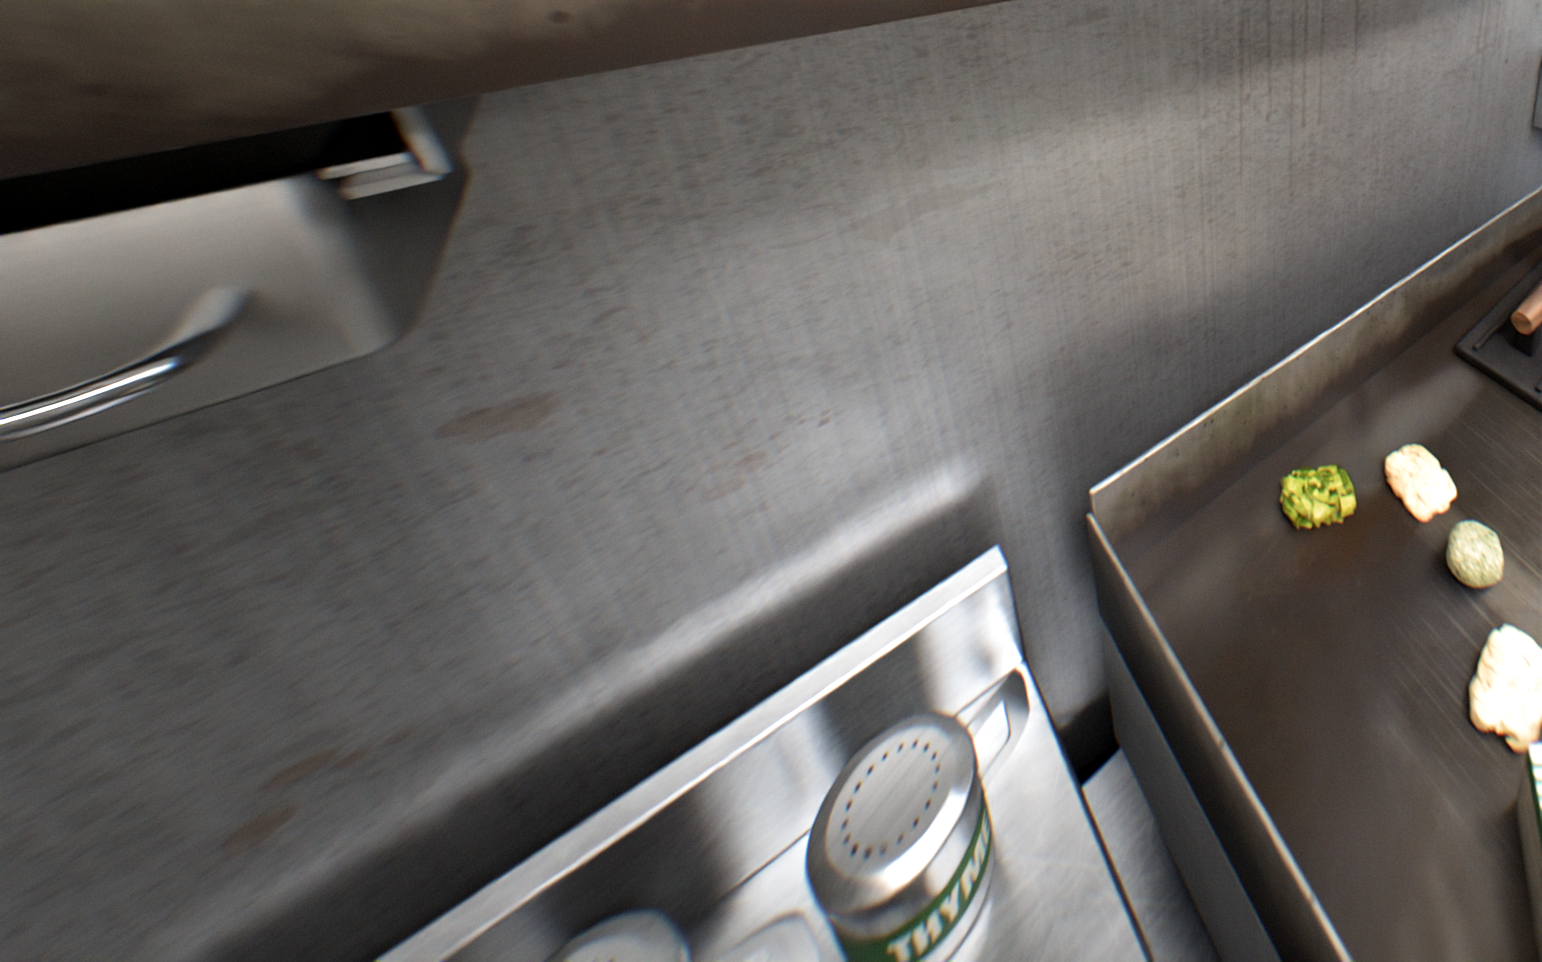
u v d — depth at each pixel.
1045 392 0.484
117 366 0.150
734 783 0.361
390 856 0.308
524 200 0.280
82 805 0.246
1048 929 0.370
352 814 0.296
